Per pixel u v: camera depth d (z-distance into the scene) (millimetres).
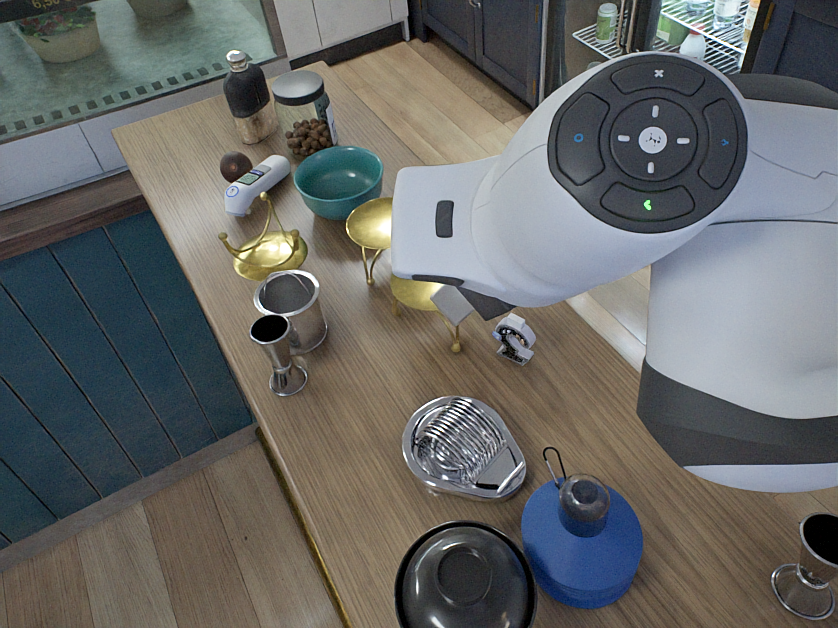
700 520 705
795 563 672
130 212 1413
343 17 3363
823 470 297
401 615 612
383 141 1189
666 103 278
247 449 2064
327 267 993
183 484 2009
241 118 1177
